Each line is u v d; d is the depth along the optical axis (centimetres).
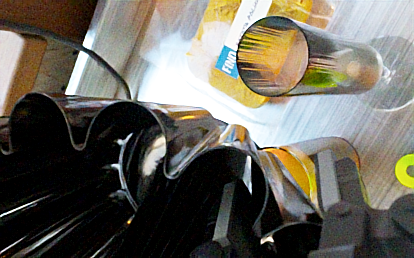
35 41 54.4
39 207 28.1
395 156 44.4
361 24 45.3
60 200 28.8
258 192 18.0
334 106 47.2
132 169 30.5
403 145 43.9
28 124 19.4
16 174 25.5
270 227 16.8
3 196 24.7
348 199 14.5
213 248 15.6
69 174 27.3
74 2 56.6
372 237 13.4
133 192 31.6
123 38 57.9
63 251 29.4
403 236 12.9
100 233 30.4
